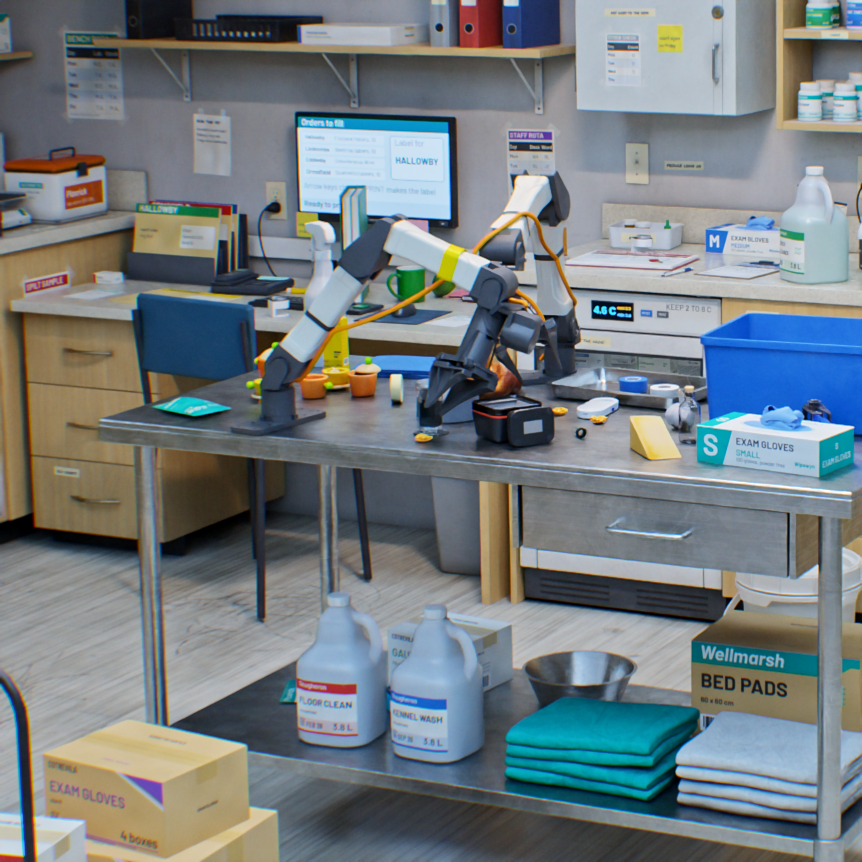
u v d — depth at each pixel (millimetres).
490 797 4508
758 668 4696
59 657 6146
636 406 4748
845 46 6575
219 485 7221
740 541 4186
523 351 4454
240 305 6318
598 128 6919
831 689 4190
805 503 4103
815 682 4657
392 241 4461
